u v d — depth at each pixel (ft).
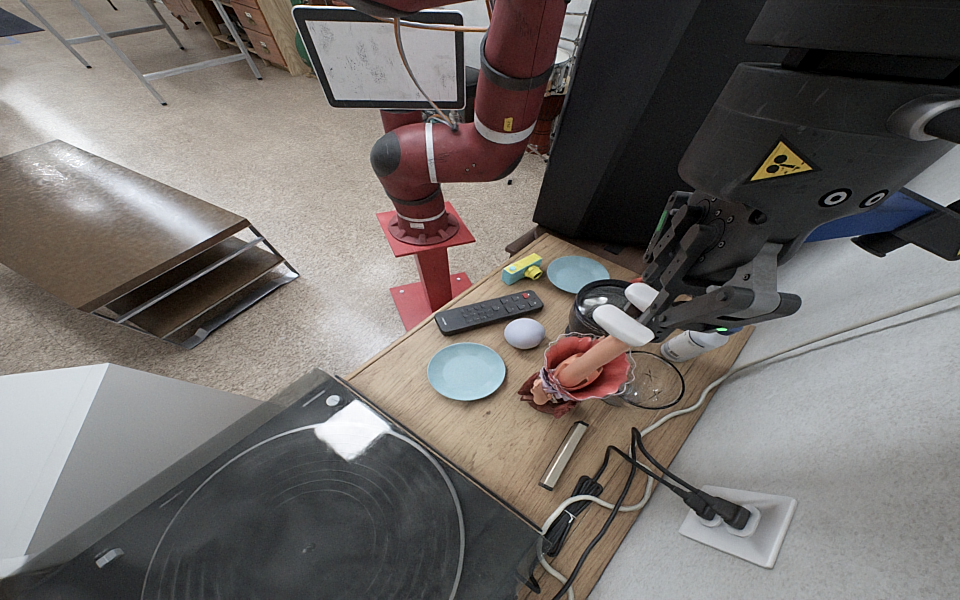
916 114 0.272
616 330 0.650
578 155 2.119
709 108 1.637
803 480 0.882
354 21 1.638
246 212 6.065
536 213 2.771
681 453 1.495
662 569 1.032
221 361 4.338
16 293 4.849
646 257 0.732
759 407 1.298
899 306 1.117
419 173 2.158
